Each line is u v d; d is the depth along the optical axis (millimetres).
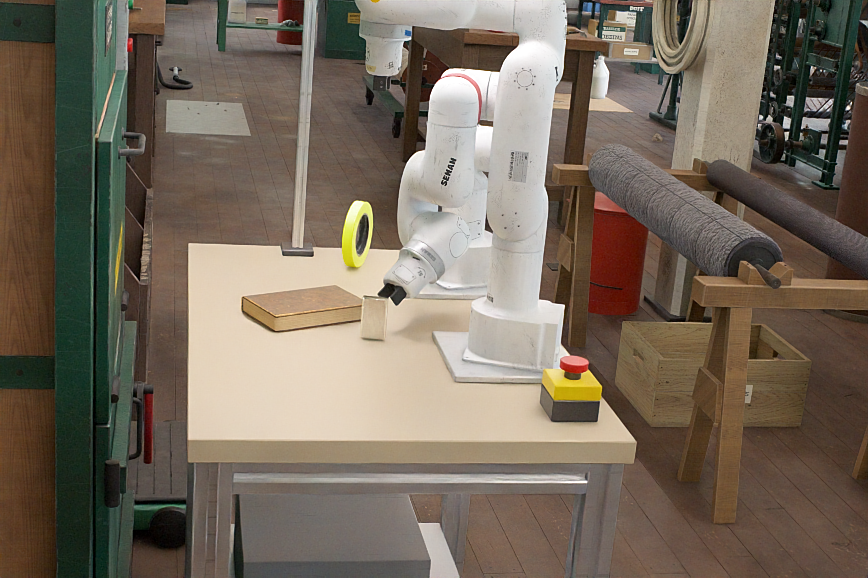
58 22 1710
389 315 2255
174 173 6881
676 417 4102
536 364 2018
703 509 3566
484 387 1968
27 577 1988
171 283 5087
